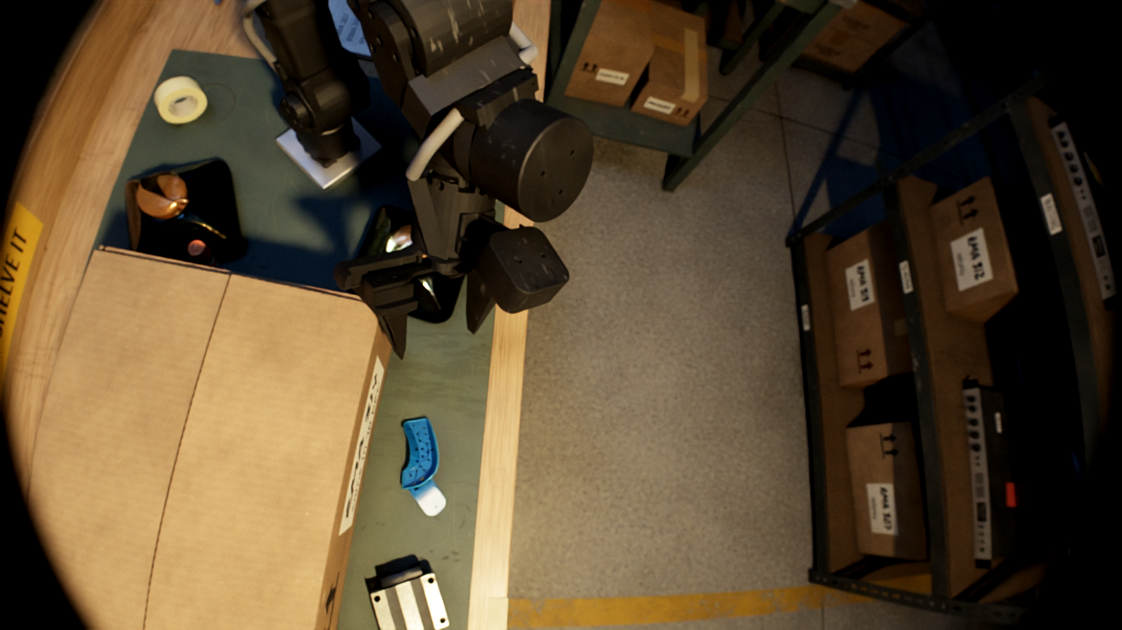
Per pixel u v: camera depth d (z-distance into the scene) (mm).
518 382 565
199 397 337
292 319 372
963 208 1258
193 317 354
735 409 1601
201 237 480
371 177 583
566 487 1392
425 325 552
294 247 537
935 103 2455
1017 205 1197
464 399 541
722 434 1565
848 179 2058
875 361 1484
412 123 278
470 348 558
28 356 430
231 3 601
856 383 1559
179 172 479
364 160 575
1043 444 1199
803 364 1722
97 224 486
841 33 1941
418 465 505
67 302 457
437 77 254
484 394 548
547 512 1360
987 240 1174
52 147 442
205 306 358
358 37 631
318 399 364
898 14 1787
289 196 551
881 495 1409
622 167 1749
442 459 518
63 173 473
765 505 1536
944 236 1310
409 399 526
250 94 571
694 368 1603
